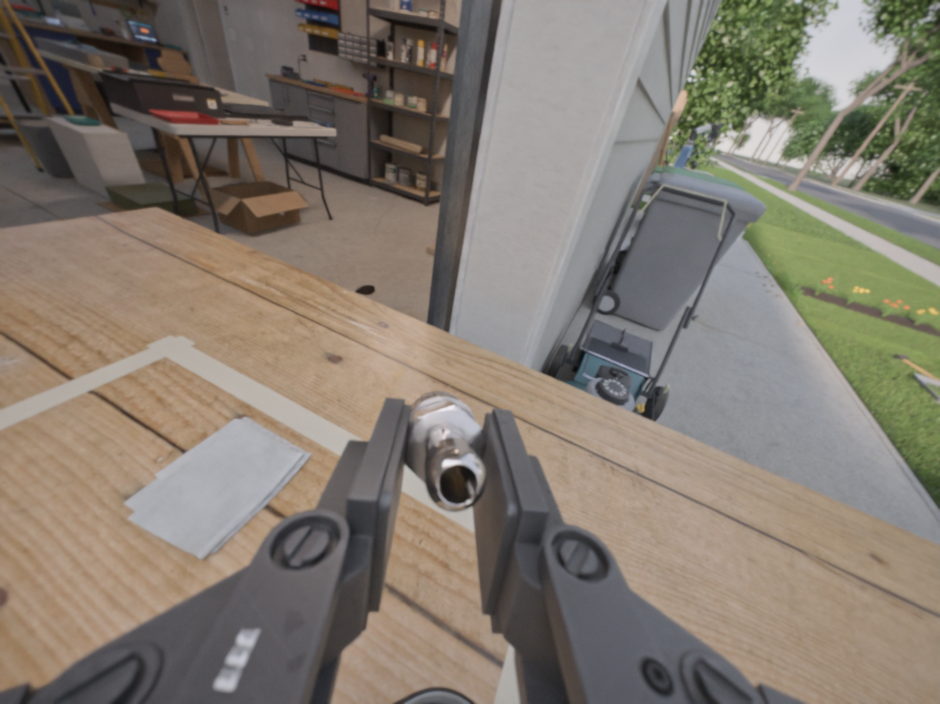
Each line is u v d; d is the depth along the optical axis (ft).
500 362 1.958
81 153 8.297
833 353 8.977
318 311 2.036
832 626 1.141
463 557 1.104
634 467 1.523
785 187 65.463
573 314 7.970
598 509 1.327
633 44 1.400
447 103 12.333
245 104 8.646
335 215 10.716
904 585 1.306
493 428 0.282
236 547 1.016
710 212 6.560
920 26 44.528
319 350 1.765
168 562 0.959
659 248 7.305
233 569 0.972
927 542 1.486
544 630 0.178
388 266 8.534
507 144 1.758
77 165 8.693
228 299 1.972
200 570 0.958
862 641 1.121
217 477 1.139
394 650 0.896
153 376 1.451
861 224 36.157
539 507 0.197
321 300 2.135
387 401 0.289
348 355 1.774
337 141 13.459
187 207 8.702
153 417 1.301
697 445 1.706
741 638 1.064
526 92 1.610
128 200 8.087
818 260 17.761
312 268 7.760
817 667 1.040
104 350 1.516
